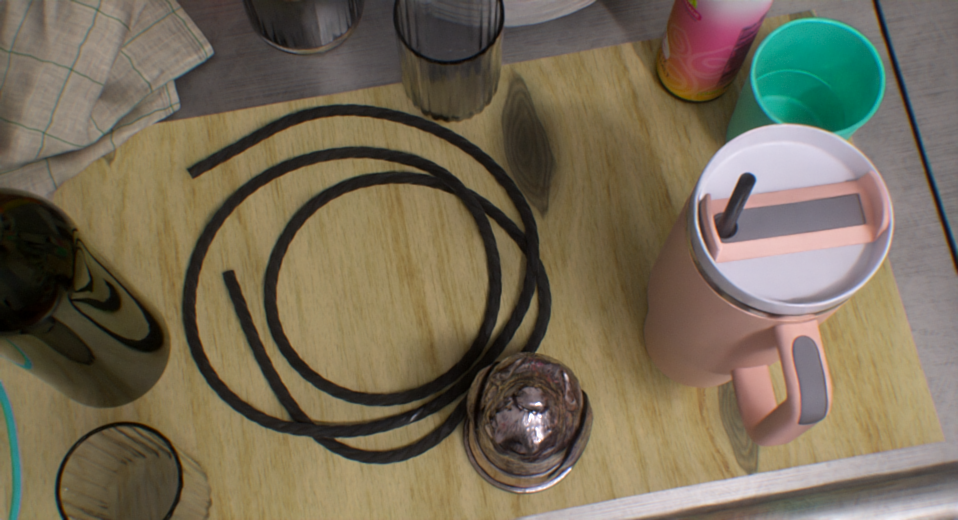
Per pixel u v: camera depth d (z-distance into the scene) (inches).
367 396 30.28
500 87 32.93
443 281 31.43
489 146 32.46
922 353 30.89
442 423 30.40
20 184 31.81
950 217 31.88
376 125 32.64
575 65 33.10
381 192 32.11
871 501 28.84
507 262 31.56
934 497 28.82
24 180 31.86
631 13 33.56
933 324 31.09
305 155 32.12
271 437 30.33
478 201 31.72
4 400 30.44
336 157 32.13
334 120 32.69
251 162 32.36
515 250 31.65
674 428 30.34
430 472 30.07
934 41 33.26
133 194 32.13
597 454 30.17
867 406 30.48
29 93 31.65
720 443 30.23
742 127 30.40
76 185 32.20
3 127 31.81
